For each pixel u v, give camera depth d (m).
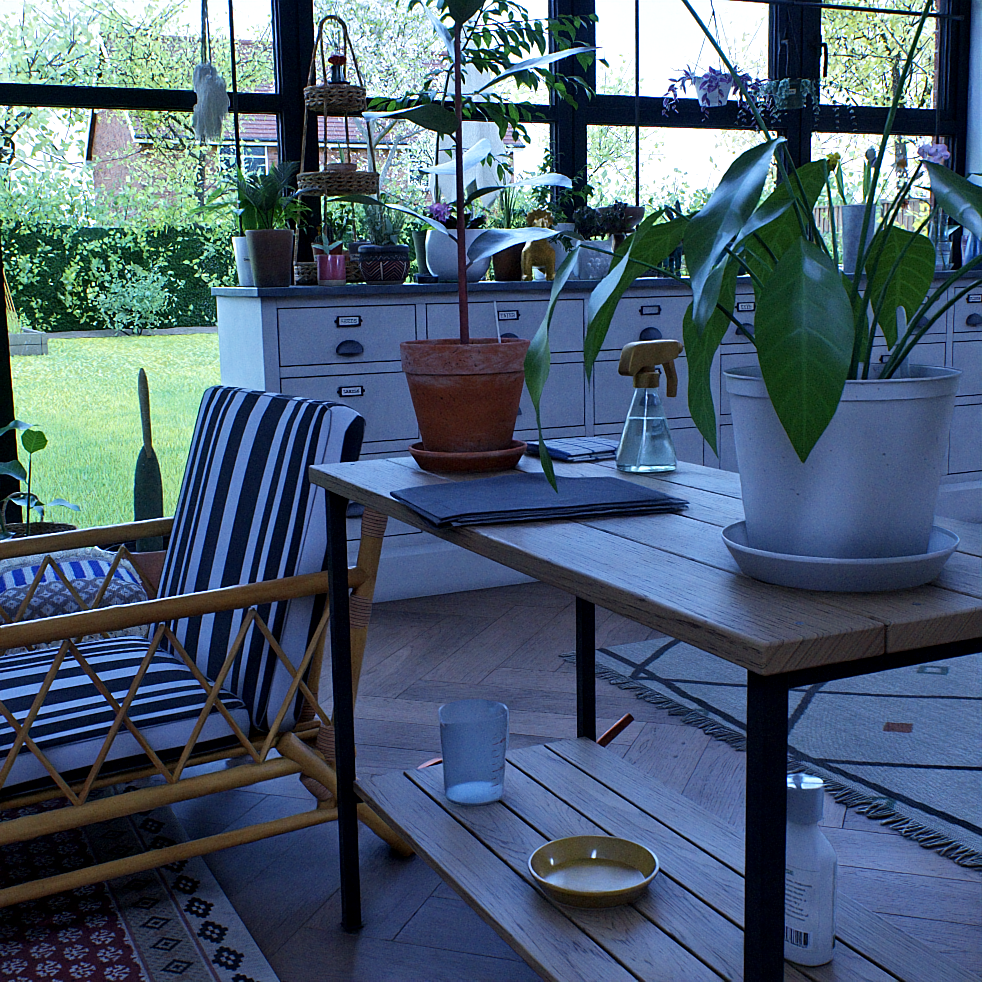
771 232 1.230
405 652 3.242
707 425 1.301
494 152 7.206
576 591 1.141
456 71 1.669
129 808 1.870
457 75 1.670
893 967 1.329
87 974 1.758
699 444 4.174
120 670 2.146
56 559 2.937
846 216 4.693
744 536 1.175
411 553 3.766
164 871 2.058
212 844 1.946
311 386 3.596
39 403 10.652
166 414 9.789
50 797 1.860
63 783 1.824
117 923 1.895
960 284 4.552
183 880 2.026
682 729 2.665
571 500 1.405
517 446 1.778
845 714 2.719
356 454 2.046
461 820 1.705
